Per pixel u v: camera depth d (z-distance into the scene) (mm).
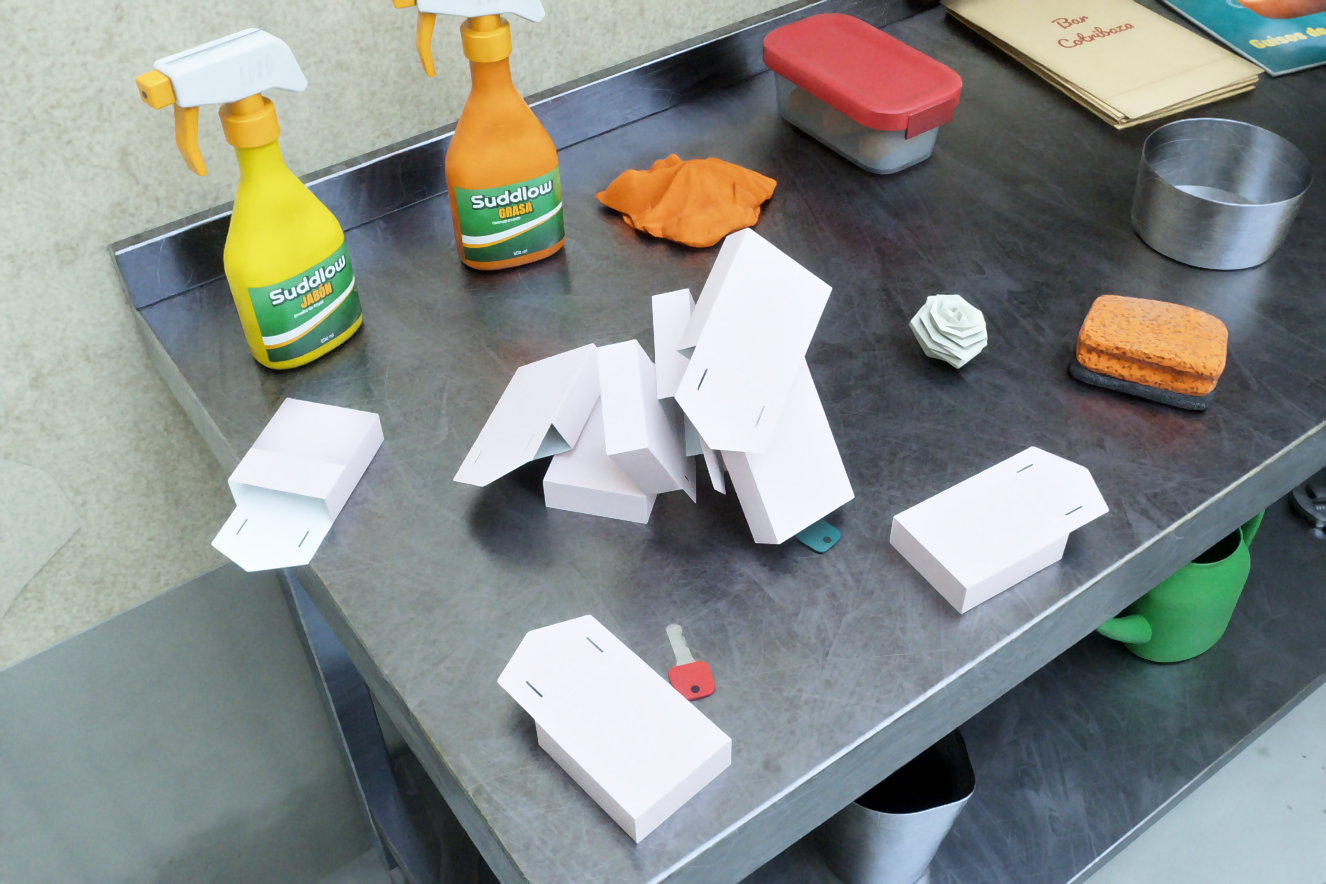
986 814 1347
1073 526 735
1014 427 829
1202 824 1554
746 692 683
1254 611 1536
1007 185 1033
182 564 1123
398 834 1338
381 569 749
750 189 1000
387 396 858
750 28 1133
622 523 772
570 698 654
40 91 828
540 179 917
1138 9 1228
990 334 897
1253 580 1570
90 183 882
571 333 904
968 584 705
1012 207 1010
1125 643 1494
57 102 839
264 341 856
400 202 1014
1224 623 1475
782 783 644
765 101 1135
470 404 851
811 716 672
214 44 748
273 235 815
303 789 1400
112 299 941
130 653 1141
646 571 745
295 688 1299
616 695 655
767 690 684
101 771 1202
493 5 833
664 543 760
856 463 807
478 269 955
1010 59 1185
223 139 922
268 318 842
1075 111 1116
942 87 1012
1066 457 808
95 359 960
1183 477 794
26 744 1128
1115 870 1512
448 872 1307
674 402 776
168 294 938
